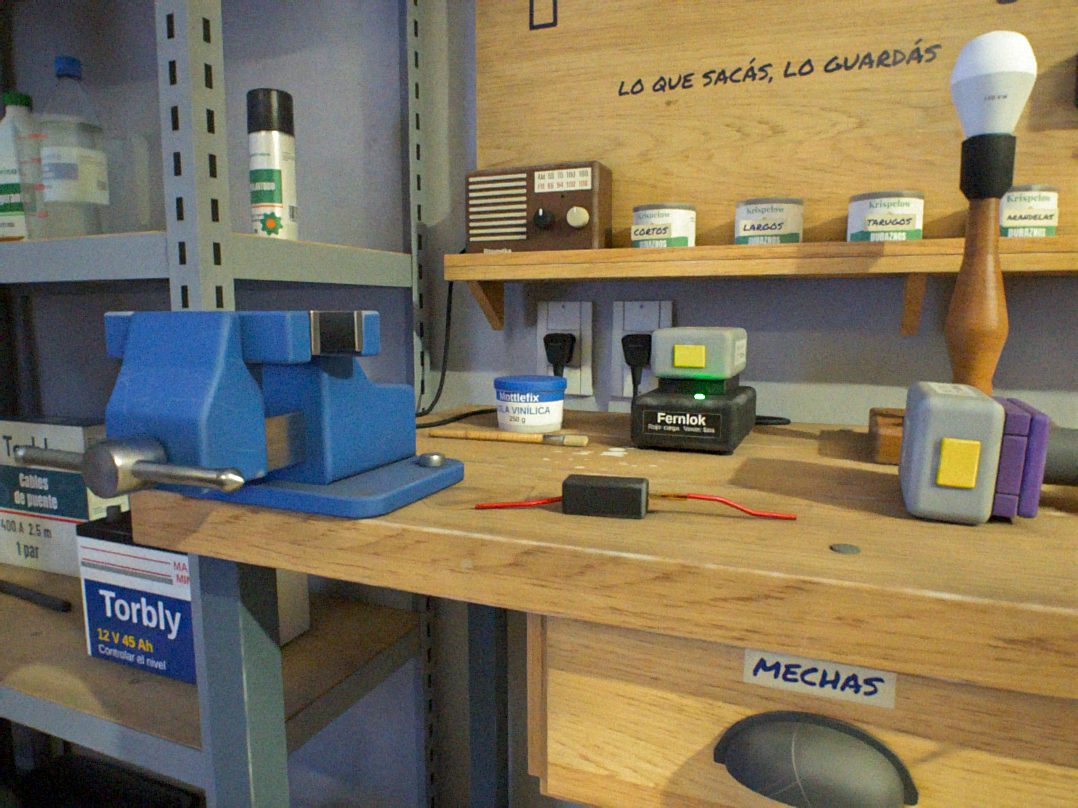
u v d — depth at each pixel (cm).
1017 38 55.1
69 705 79.0
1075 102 66.8
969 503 42.0
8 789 128.4
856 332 80.0
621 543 39.7
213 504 49.0
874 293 78.8
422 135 94.7
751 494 50.2
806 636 35.0
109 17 117.0
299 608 96.1
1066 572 34.9
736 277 77.6
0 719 141.0
